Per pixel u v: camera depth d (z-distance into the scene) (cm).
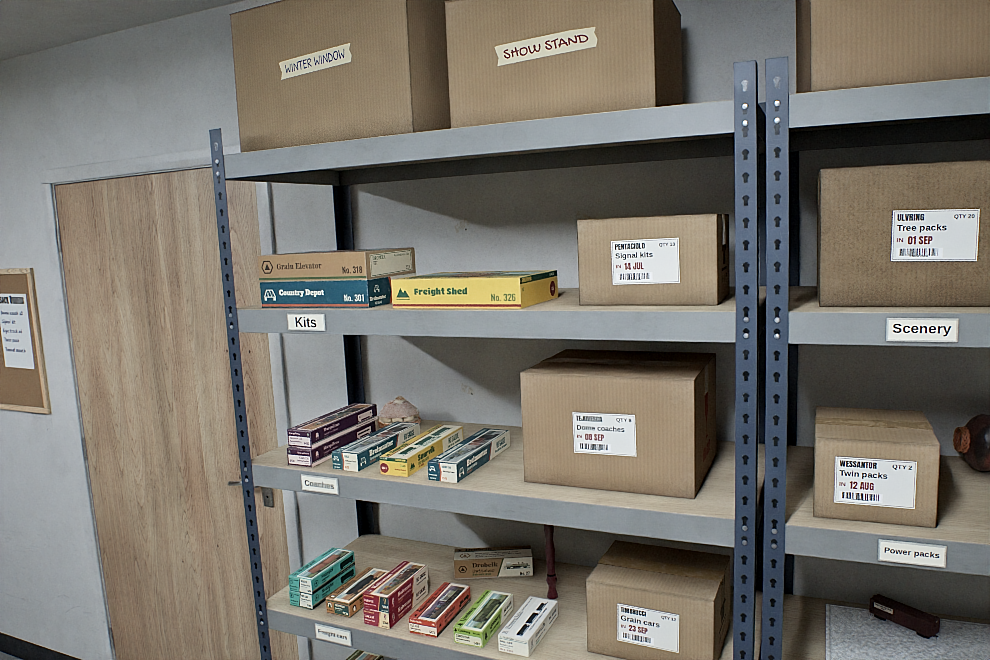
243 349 243.9
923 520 125.6
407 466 165.9
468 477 164.2
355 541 225.0
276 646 257.9
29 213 278.8
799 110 120.1
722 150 172.4
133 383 268.2
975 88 109.5
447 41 150.2
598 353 174.7
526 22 143.6
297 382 236.3
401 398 209.2
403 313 156.5
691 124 127.4
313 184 205.8
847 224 126.3
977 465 148.6
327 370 230.7
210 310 247.4
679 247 140.0
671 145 177.0
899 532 124.4
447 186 204.8
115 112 252.6
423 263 211.4
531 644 161.0
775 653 134.3
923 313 117.0
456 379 212.4
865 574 174.5
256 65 170.2
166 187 247.8
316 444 178.3
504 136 141.7
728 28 169.7
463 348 210.0
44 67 264.4
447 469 161.2
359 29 155.6
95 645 301.2
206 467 258.9
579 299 149.3
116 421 275.1
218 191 172.1
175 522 269.7
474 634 164.3
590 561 203.5
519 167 193.5
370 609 175.5
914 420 137.8
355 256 162.9
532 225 196.3
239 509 255.3
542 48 142.9
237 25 171.4
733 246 176.4
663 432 145.2
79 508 291.8
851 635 160.0
